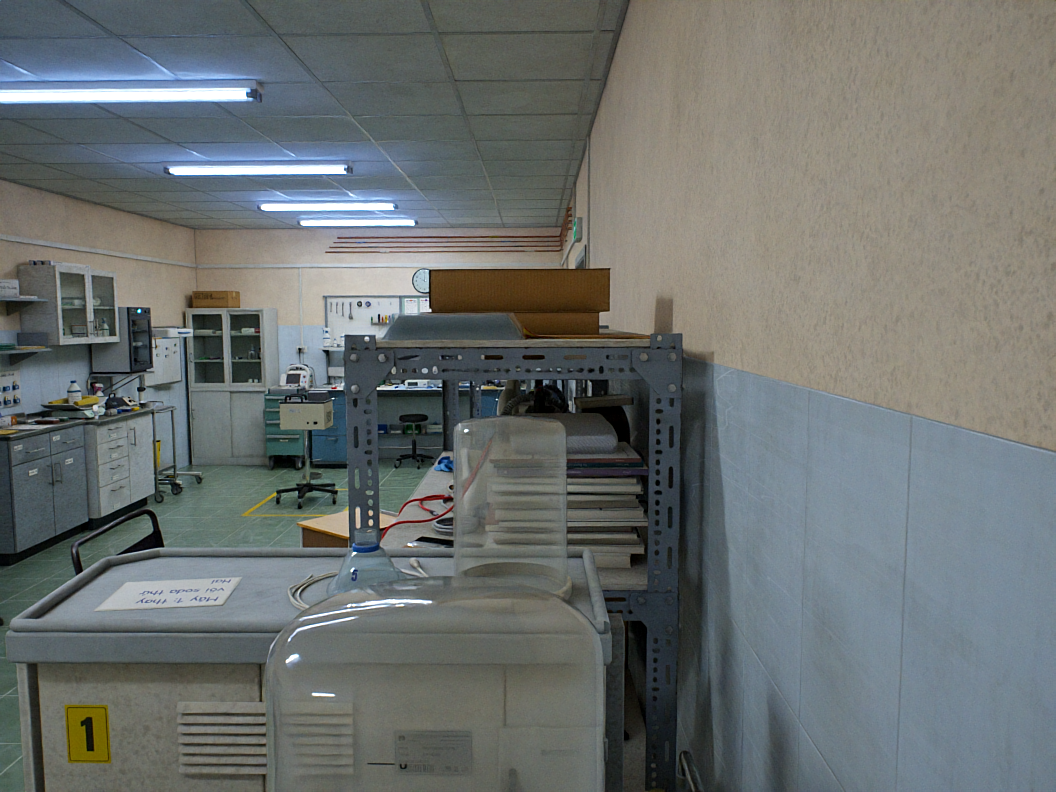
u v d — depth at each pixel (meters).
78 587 1.019
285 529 6.375
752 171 1.155
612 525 1.569
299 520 6.657
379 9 2.726
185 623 0.877
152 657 0.878
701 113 1.510
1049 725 0.486
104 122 4.278
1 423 5.780
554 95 3.791
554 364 1.437
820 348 0.880
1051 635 0.484
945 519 0.609
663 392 1.435
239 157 5.219
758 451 1.122
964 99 0.583
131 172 5.739
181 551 1.154
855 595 0.781
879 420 0.725
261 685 0.902
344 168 5.323
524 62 3.298
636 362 1.430
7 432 5.459
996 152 0.543
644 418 2.308
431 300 1.850
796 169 0.959
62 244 6.733
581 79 3.532
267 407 8.819
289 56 3.211
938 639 0.620
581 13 2.769
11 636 0.879
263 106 3.966
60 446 5.931
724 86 1.325
